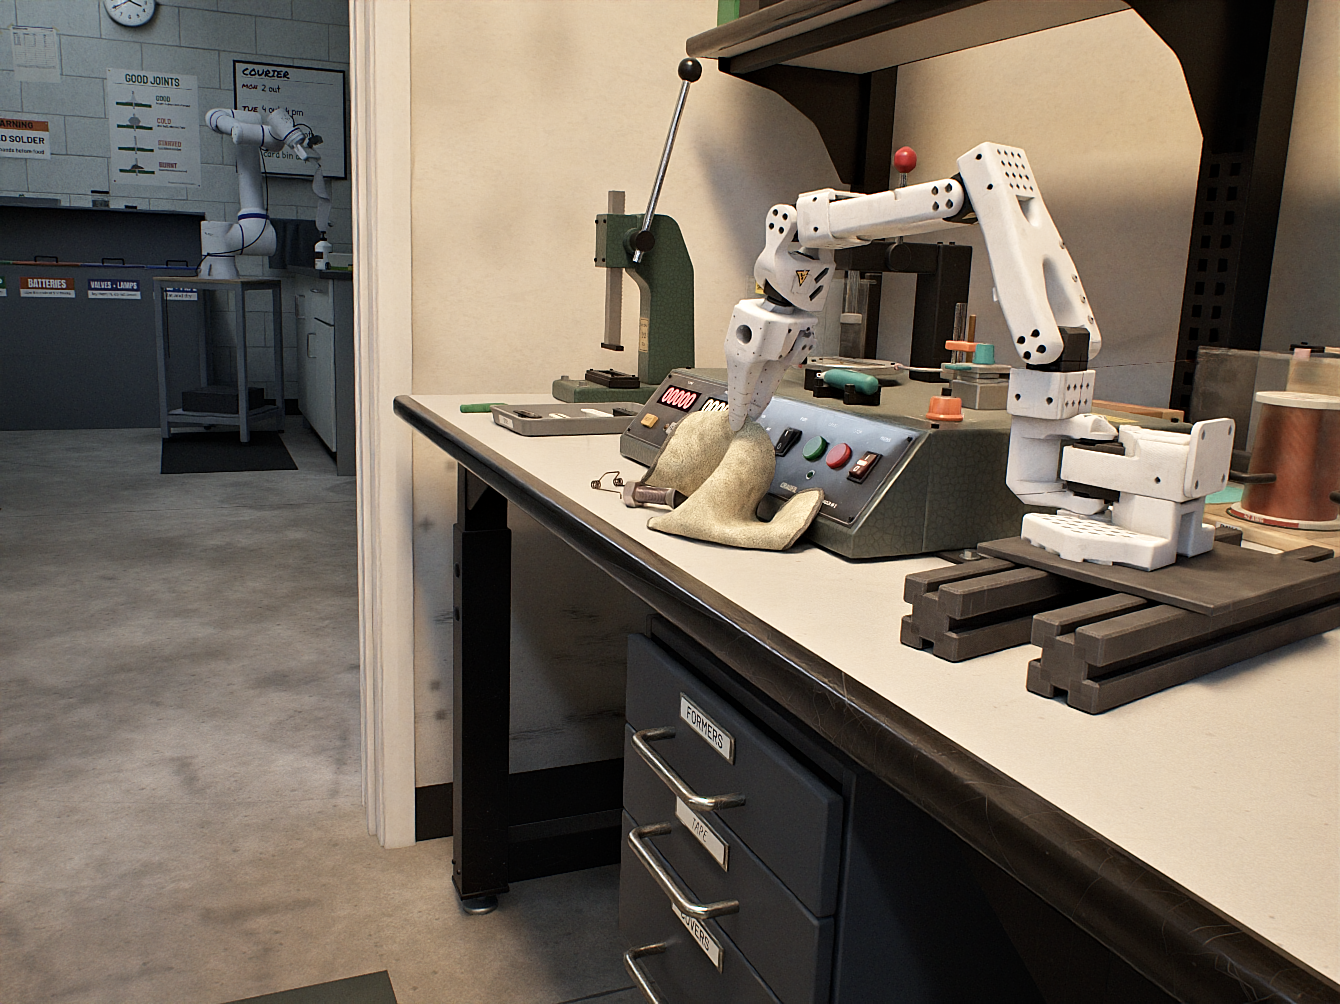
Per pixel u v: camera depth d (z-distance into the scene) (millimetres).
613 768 2056
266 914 1702
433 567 1849
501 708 1662
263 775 2152
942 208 717
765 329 828
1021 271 673
